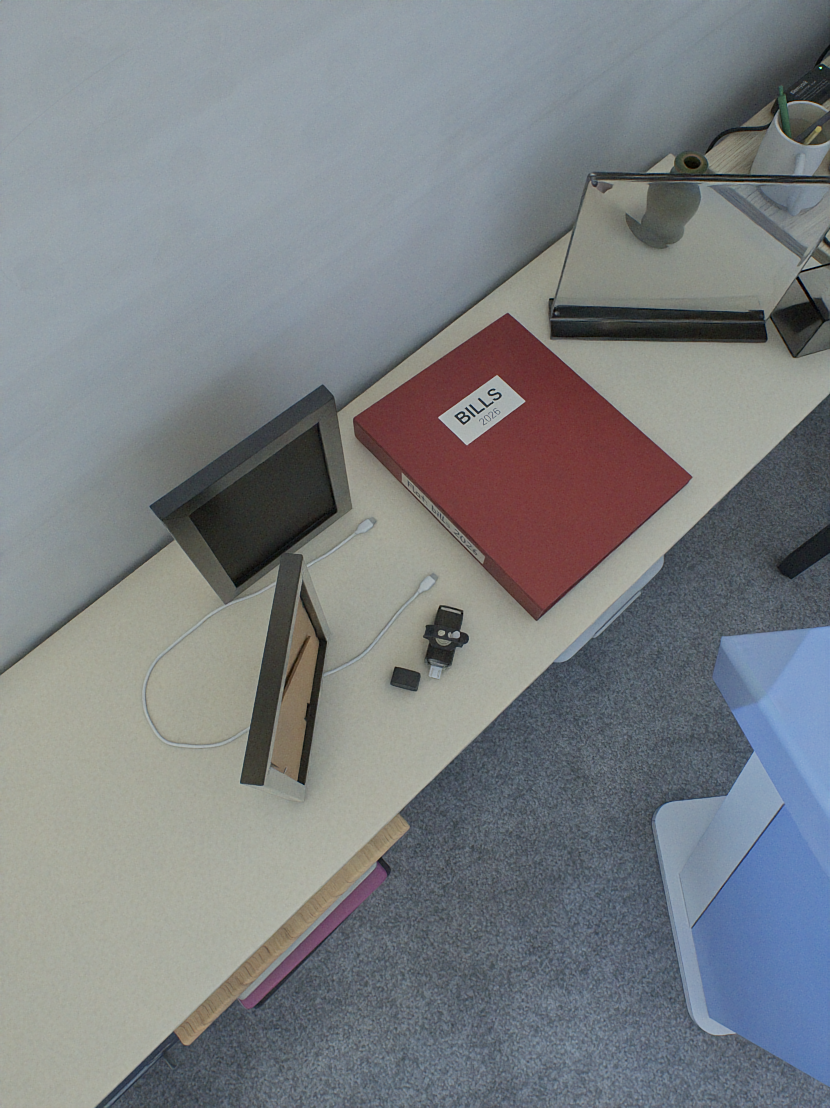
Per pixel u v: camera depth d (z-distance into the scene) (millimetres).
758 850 1105
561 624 870
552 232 1054
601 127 940
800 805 592
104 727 825
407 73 640
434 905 1435
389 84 634
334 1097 1328
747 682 664
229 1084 1333
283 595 623
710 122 1170
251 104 551
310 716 815
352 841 788
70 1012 732
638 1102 1331
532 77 767
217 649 856
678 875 1436
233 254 647
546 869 1459
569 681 1584
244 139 569
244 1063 1344
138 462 761
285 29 527
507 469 900
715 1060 1354
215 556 761
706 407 971
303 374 862
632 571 893
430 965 1400
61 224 512
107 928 757
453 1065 1347
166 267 605
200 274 637
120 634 860
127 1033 727
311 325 804
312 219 686
